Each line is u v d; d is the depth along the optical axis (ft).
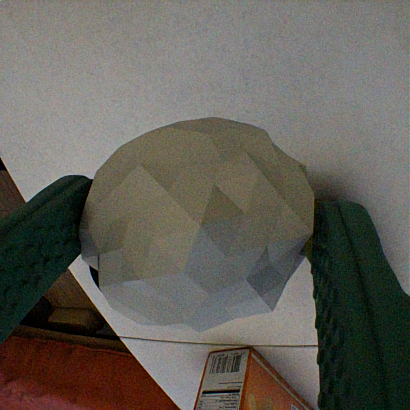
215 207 0.176
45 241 0.212
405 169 0.497
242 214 0.182
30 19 0.474
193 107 0.524
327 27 0.399
